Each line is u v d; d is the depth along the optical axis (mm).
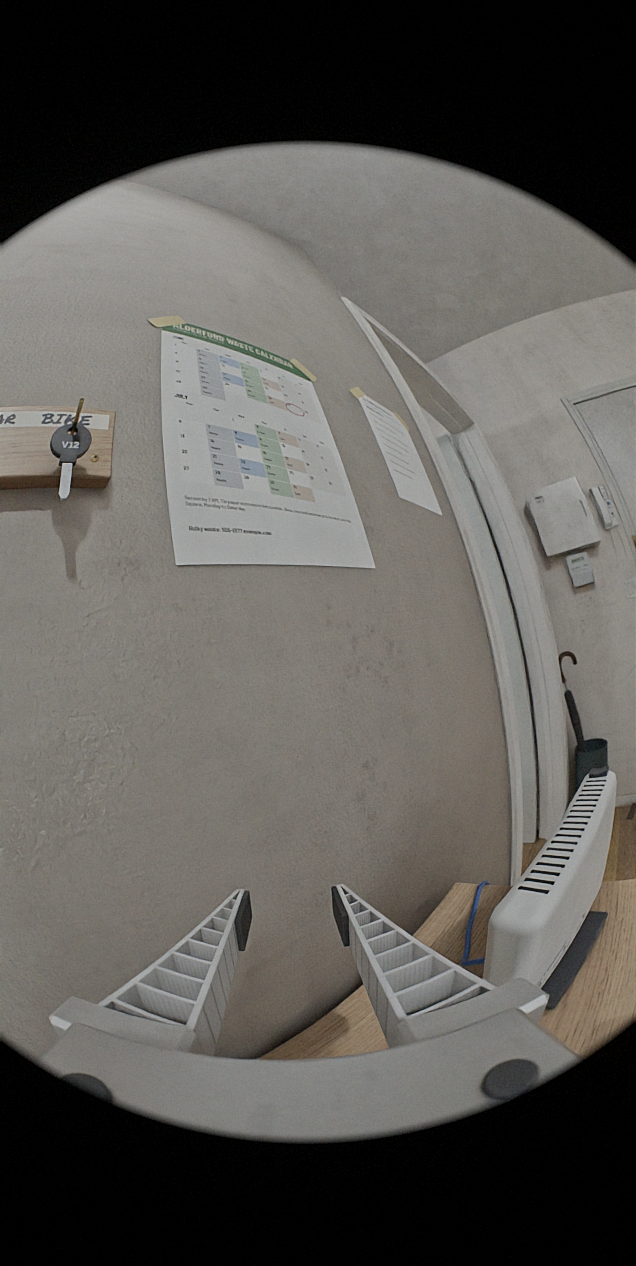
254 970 164
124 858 142
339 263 826
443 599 457
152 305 212
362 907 97
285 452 295
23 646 133
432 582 444
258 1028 141
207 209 363
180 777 178
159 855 156
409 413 605
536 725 1312
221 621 219
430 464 583
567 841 147
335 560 308
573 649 1352
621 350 702
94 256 149
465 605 516
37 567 143
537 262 558
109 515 177
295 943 193
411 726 341
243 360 286
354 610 313
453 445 1409
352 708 285
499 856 490
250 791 206
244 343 294
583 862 129
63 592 152
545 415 1217
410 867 301
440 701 394
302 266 581
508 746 553
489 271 746
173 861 160
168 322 223
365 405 454
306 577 280
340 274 899
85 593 161
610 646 1203
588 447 1100
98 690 158
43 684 137
